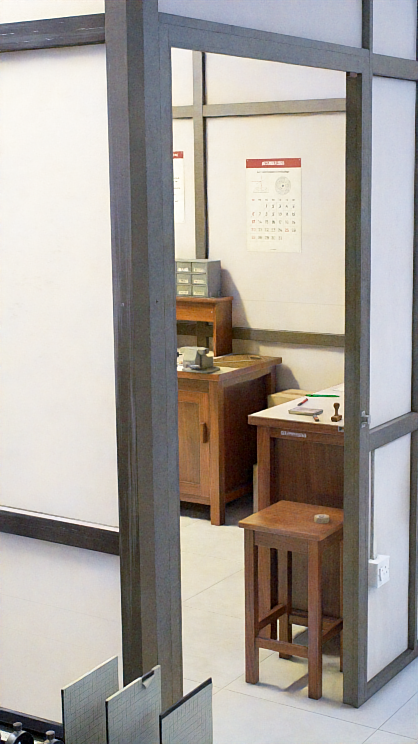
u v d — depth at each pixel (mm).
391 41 3890
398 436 4130
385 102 3888
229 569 5443
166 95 2809
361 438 3875
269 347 6542
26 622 3143
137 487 2838
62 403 2962
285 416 4420
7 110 2919
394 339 4099
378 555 4105
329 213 6222
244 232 6521
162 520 2936
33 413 3020
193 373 6023
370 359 3947
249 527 4111
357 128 3707
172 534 2979
